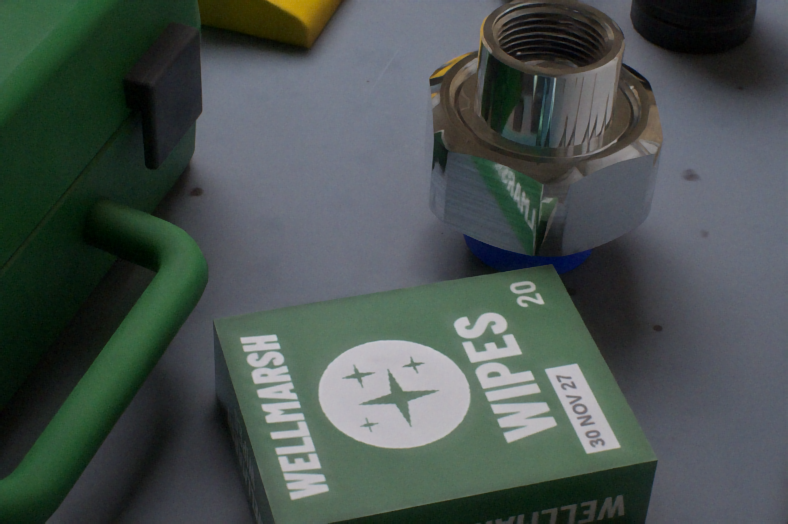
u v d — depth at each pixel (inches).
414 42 23.80
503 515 16.39
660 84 23.26
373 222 20.80
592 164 18.53
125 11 18.26
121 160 18.98
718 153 22.13
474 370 17.33
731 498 17.65
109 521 17.10
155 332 17.17
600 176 18.60
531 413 16.91
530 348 17.61
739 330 19.59
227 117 22.31
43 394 18.39
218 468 17.68
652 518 17.40
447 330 17.77
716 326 19.62
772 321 19.72
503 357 17.49
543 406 16.99
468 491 16.10
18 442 17.85
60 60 17.21
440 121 19.05
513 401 17.02
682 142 22.28
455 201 19.15
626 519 16.98
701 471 17.91
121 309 19.45
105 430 16.35
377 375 17.23
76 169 17.89
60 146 17.47
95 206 18.55
